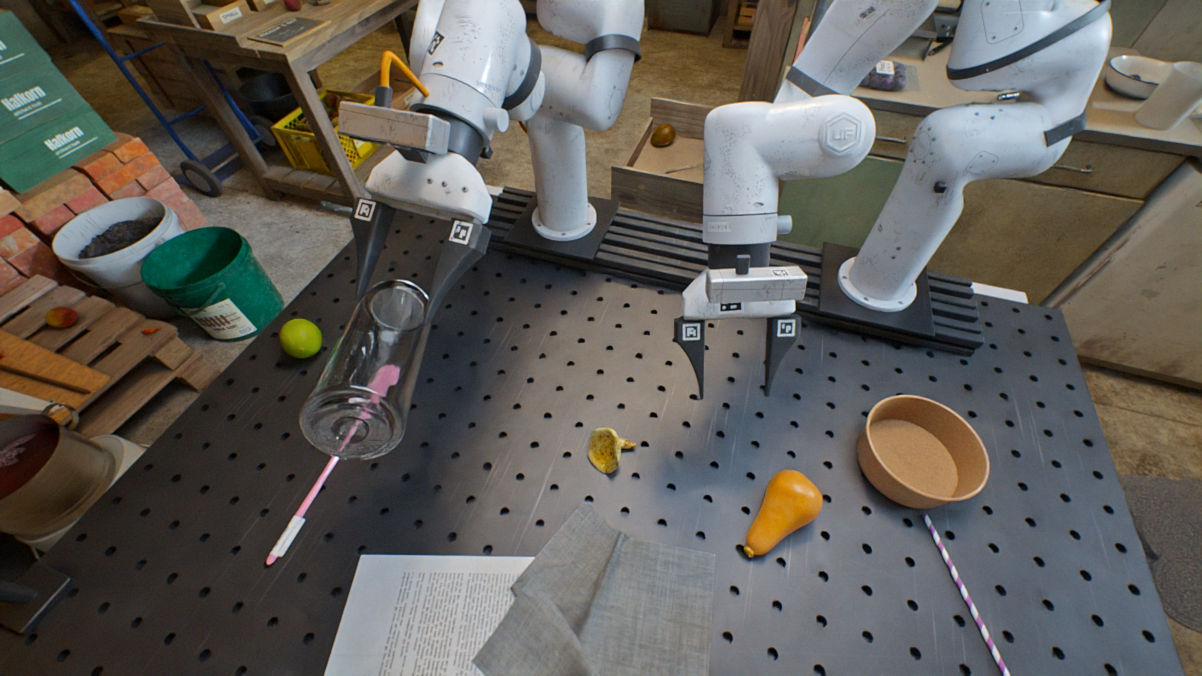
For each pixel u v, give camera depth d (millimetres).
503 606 580
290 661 548
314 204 2469
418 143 371
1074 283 1592
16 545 1450
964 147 593
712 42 3680
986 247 1596
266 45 1763
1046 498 657
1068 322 1677
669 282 891
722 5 3949
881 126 1428
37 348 1552
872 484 670
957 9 1581
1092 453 697
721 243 490
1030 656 547
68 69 3454
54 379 1478
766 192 472
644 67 3422
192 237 1857
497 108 453
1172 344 1612
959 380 775
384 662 547
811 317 845
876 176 1541
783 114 449
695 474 681
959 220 1559
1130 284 1511
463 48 420
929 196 653
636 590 589
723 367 793
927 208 666
